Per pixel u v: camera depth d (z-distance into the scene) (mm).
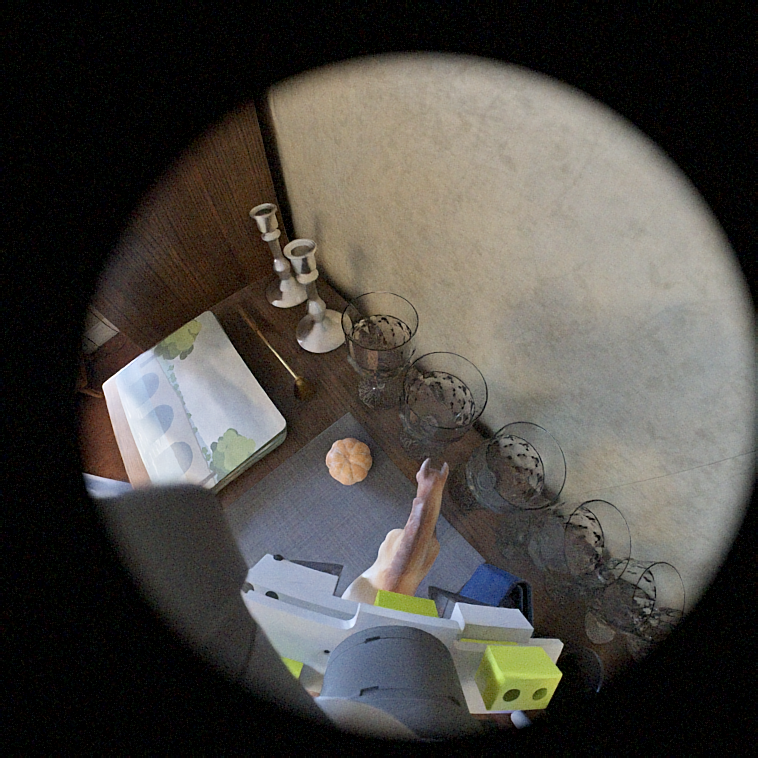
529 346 267
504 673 81
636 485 253
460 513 358
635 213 127
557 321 223
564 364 245
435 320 364
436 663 79
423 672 72
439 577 318
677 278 130
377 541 329
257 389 364
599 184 131
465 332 332
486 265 243
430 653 83
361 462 331
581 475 321
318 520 330
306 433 378
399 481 365
